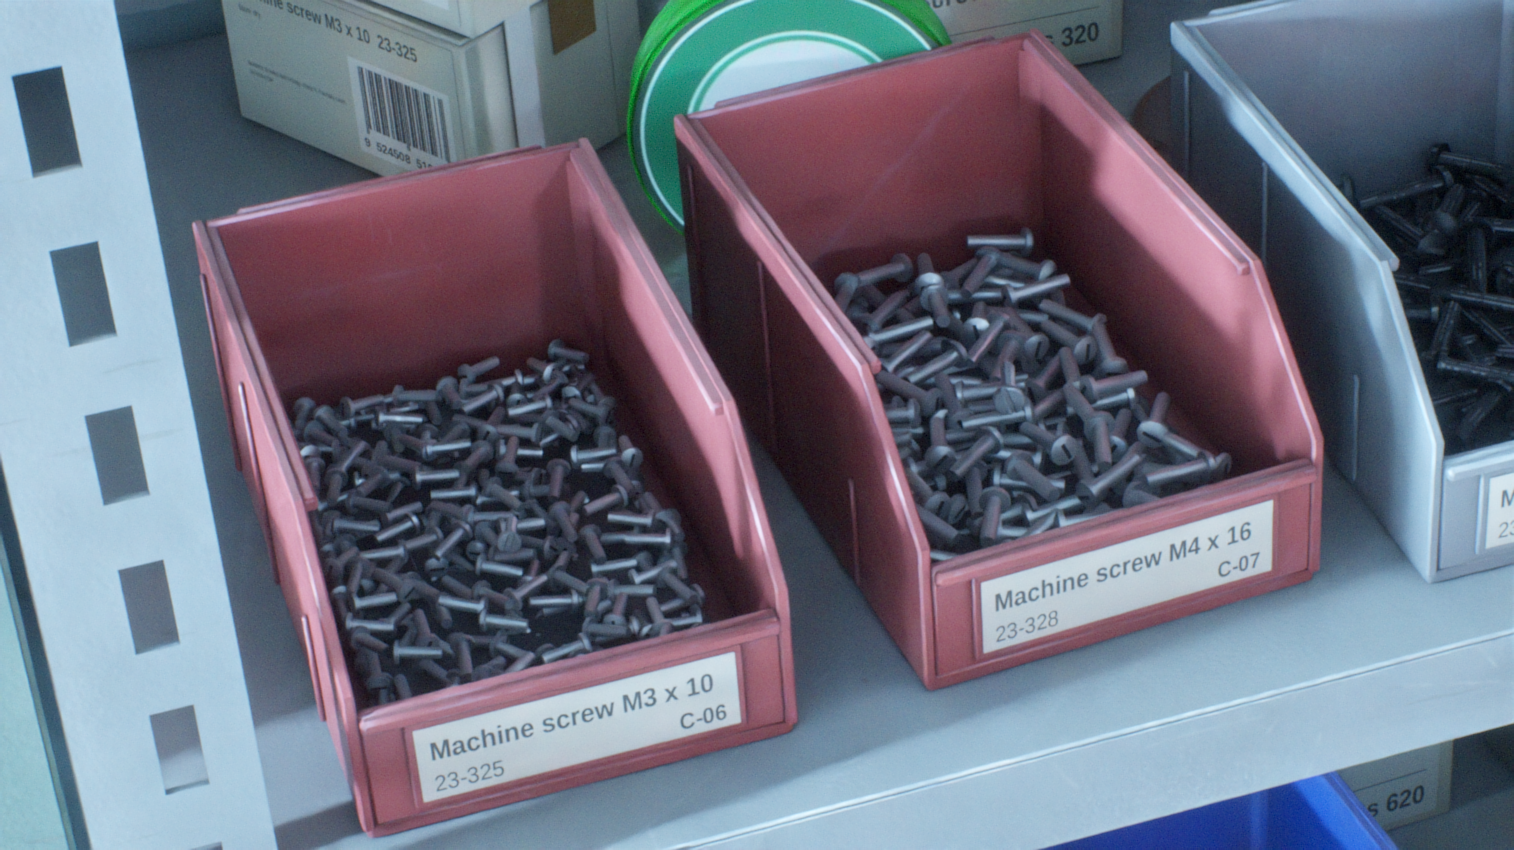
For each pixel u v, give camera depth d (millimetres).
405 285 915
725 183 887
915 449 886
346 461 890
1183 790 832
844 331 828
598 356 944
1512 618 841
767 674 809
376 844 801
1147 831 1205
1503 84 980
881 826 809
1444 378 892
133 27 1139
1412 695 839
